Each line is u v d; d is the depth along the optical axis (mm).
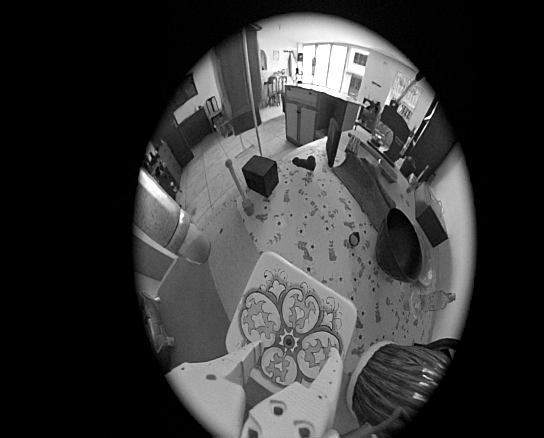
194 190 1258
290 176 259
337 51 1560
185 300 129
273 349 89
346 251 200
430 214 210
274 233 201
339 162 306
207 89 1296
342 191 257
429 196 222
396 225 180
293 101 1129
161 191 56
